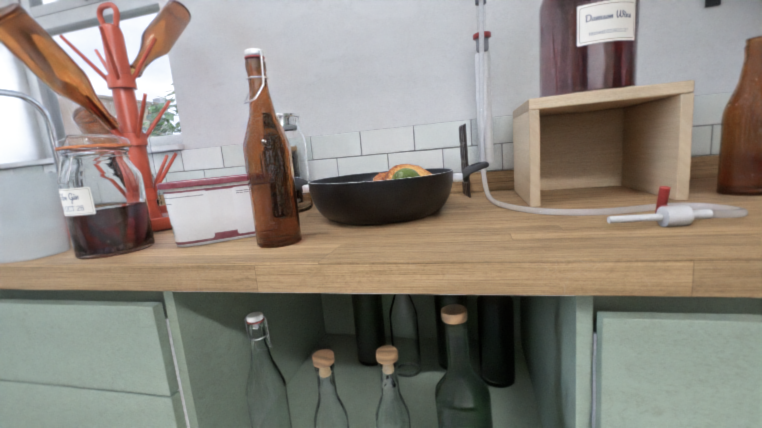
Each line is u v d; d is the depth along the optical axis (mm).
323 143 1059
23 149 1516
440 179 619
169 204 580
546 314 603
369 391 827
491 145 894
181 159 1185
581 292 378
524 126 705
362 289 437
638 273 361
